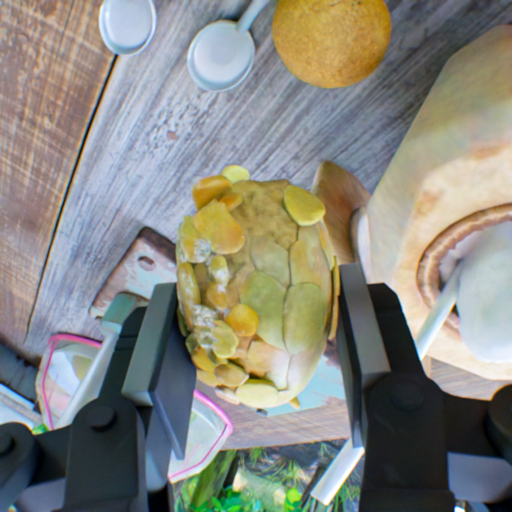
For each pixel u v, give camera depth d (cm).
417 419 6.9
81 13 20.9
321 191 17.4
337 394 40.7
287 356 9.2
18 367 152.2
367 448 6.6
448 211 11.6
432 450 6.4
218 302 8.8
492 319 12.1
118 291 39.9
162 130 25.5
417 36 16.7
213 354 9.4
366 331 8.9
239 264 8.6
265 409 50.3
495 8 14.6
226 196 8.9
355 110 20.4
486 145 9.7
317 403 43.9
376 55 15.2
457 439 7.0
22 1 21.2
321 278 9.1
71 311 53.0
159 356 9.1
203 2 18.6
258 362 9.2
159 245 32.9
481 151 9.9
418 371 8.3
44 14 21.6
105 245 37.9
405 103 19.2
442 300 13.8
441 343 16.3
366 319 9.2
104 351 36.7
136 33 20.6
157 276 35.2
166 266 33.6
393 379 7.7
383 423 6.9
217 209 8.6
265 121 22.7
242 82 21.3
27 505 7.4
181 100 23.4
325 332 10.0
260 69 20.4
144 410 8.5
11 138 30.9
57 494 7.5
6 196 37.6
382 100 19.5
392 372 8.4
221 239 8.6
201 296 9.1
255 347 8.9
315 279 8.9
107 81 25.0
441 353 16.7
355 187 20.7
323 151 22.9
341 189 19.0
